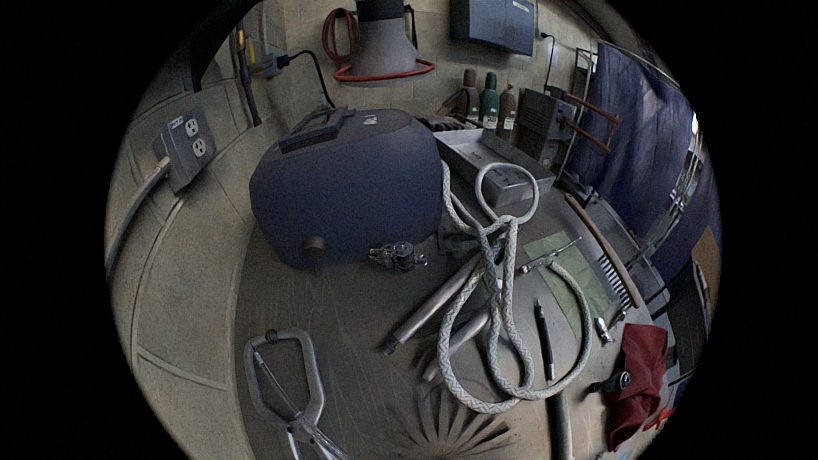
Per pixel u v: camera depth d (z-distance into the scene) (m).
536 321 0.211
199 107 0.103
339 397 0.163
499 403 0.141
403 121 0.212
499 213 0.342
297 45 0.567
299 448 0.107
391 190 0.215
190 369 0.080
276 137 0.566
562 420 0.107
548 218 0.334
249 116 0.344
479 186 0.339
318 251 0.221
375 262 0.281
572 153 2.071
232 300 0.237
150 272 0.061
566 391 0.141
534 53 0.901
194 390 0.065
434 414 0.152
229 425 0.083
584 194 1.738
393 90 1.051
